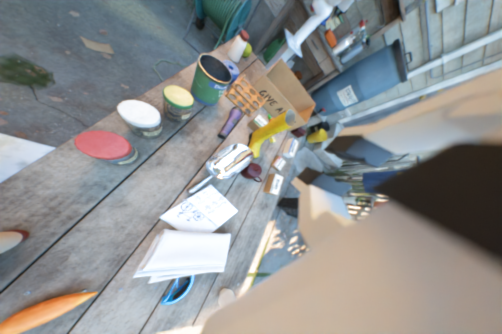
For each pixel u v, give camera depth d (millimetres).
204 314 390
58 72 784
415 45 1358
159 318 329
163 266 274
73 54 829
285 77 672
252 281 1386
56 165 266
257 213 554
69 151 278
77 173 281
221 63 385
